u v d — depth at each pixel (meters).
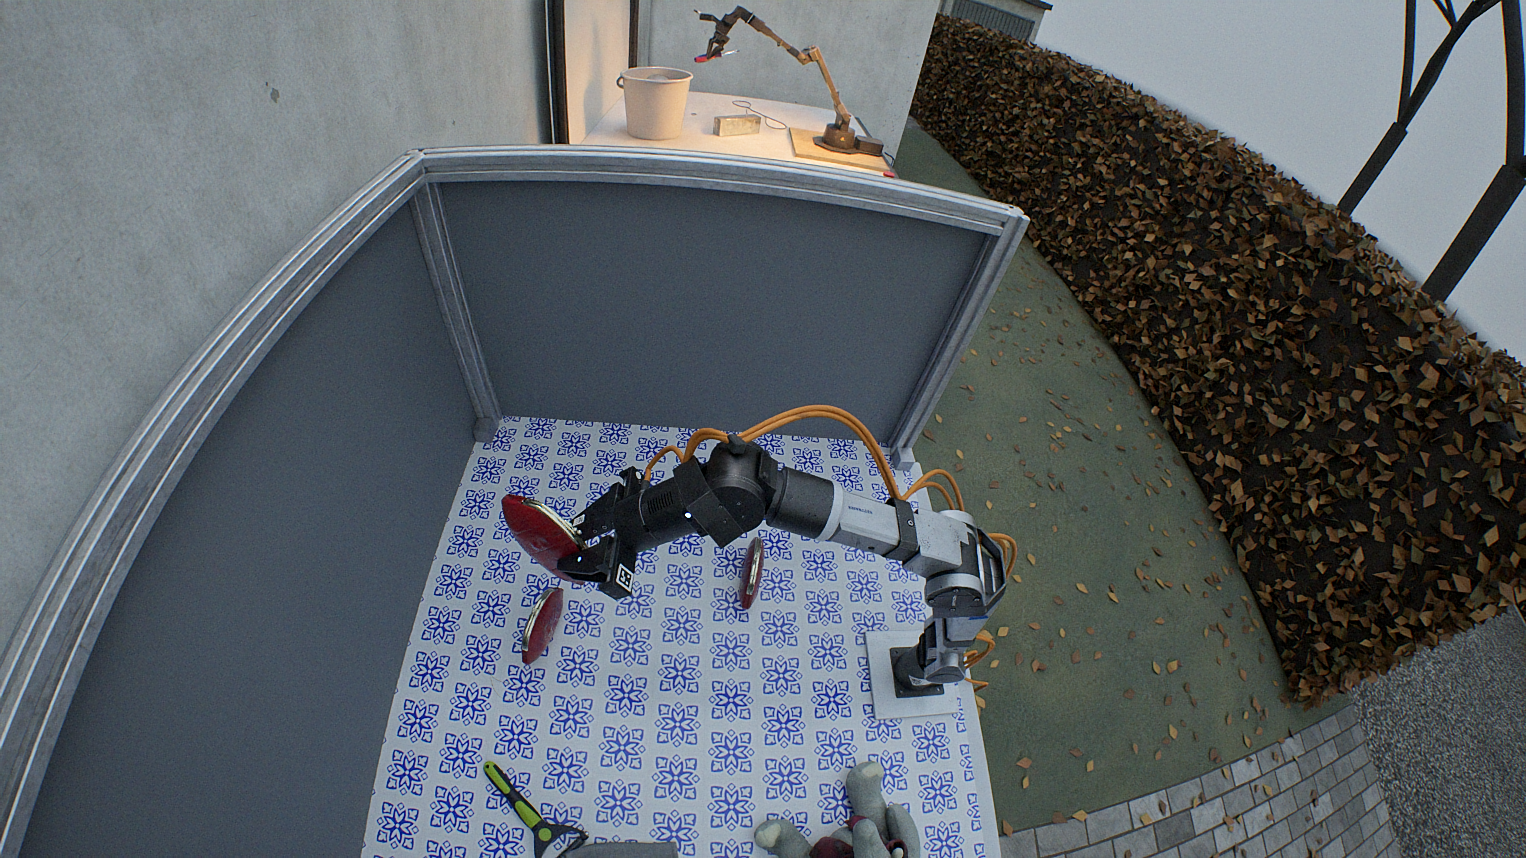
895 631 0.850
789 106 2.383
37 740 0.126
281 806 0.381
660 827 0.619
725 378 0.997
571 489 0.973
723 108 2.205
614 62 1.964
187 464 0.287
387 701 0.649
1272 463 1.766
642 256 0.786
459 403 0.921
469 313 0.843
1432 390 0.951
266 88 0.403
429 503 0.817
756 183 0.659
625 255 0.784
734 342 0.927
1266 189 1.685
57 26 0.139
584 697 0.728
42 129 0.161
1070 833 1.179
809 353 0.948
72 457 0.246
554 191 0.692
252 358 0.356
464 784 0.611
